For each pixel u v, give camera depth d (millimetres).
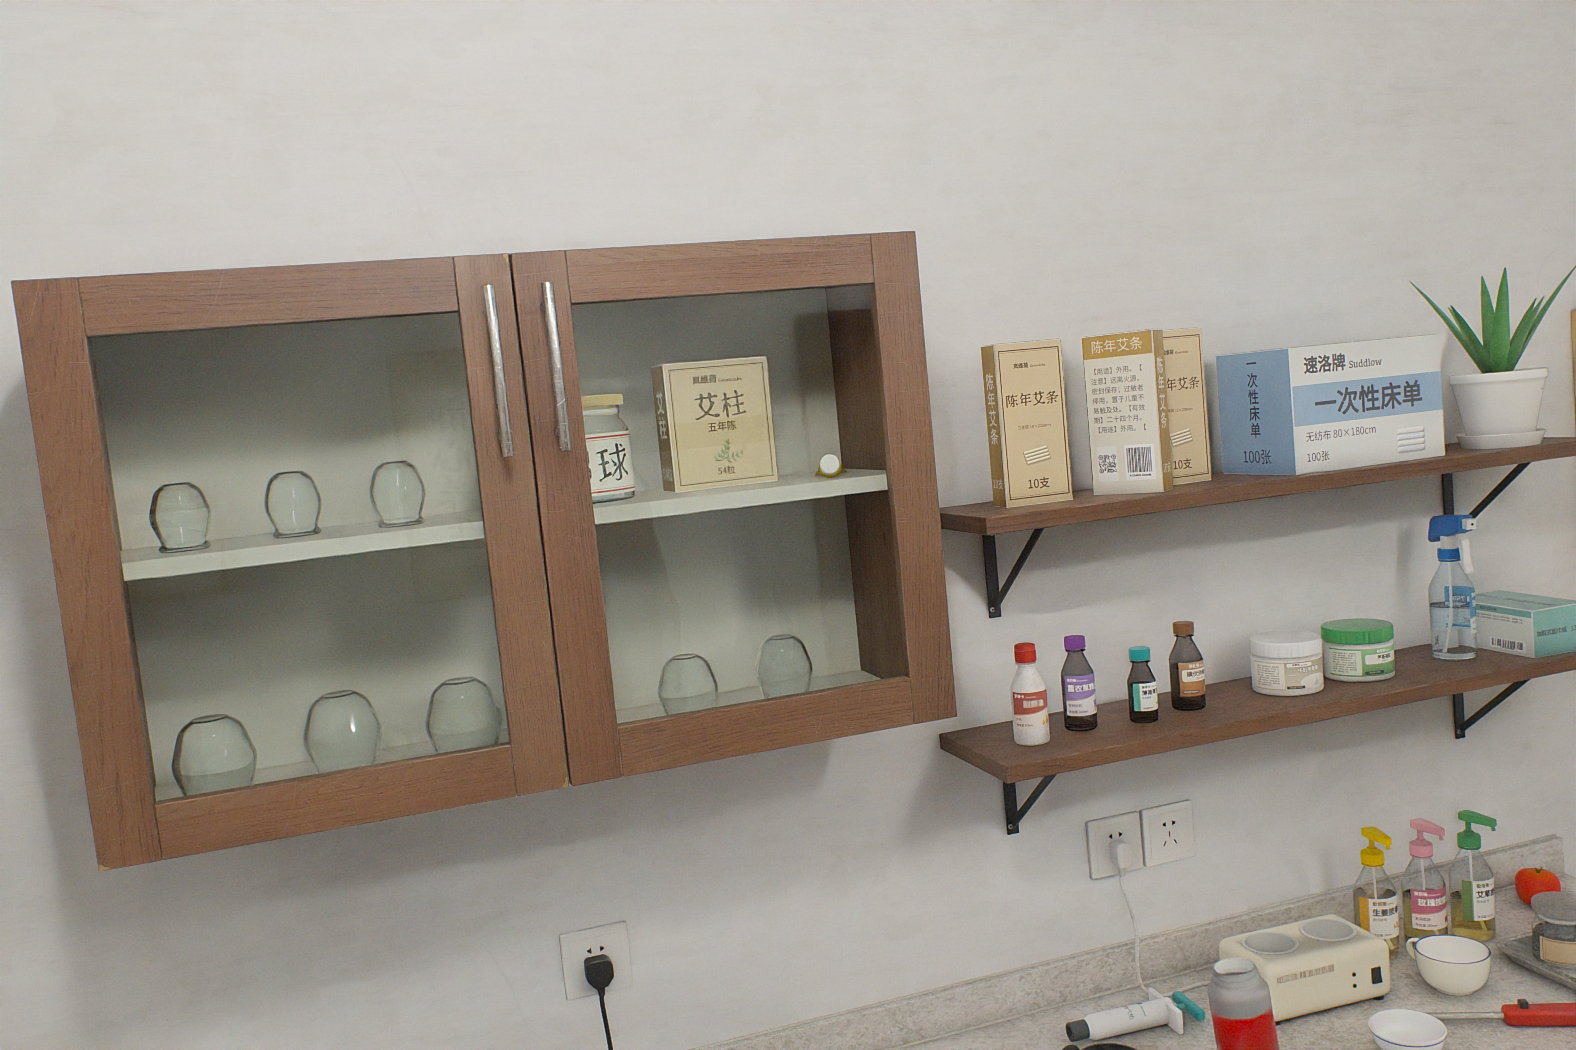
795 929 1755
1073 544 1854
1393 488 2025
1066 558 1852
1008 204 1793
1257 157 1914
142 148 1457
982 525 1596
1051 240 1816
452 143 1560
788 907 1750
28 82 1419
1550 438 1953
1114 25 1828
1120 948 1899
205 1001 1529
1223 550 1934
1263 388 1787
